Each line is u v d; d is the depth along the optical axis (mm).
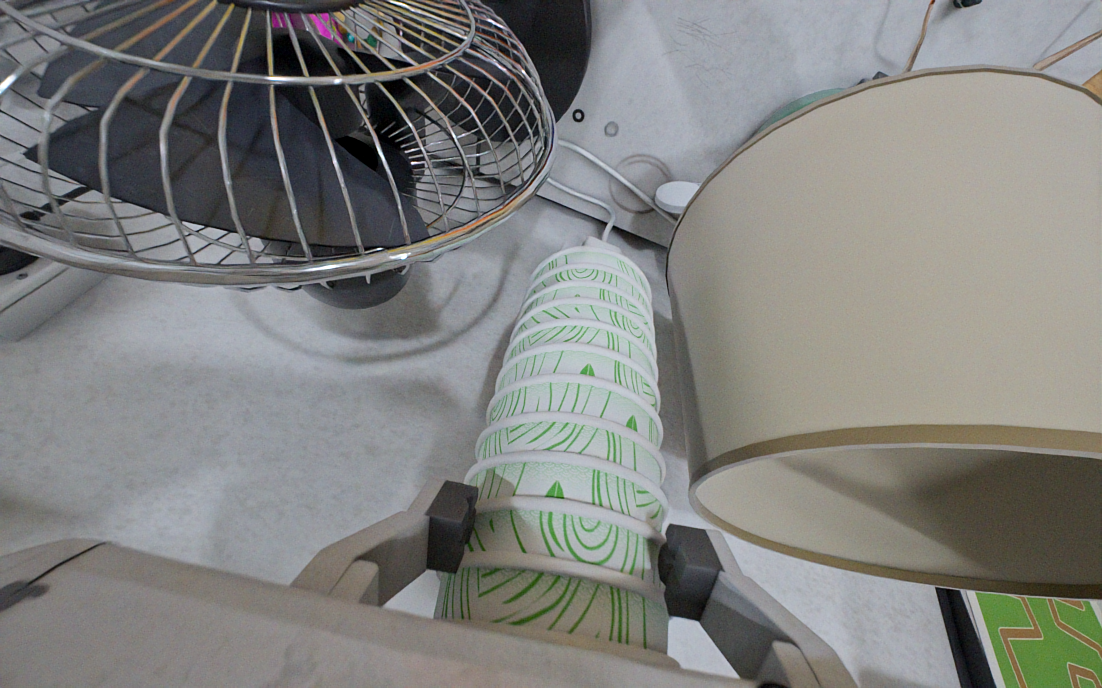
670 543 100
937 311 115
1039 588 170
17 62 154
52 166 101
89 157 107
